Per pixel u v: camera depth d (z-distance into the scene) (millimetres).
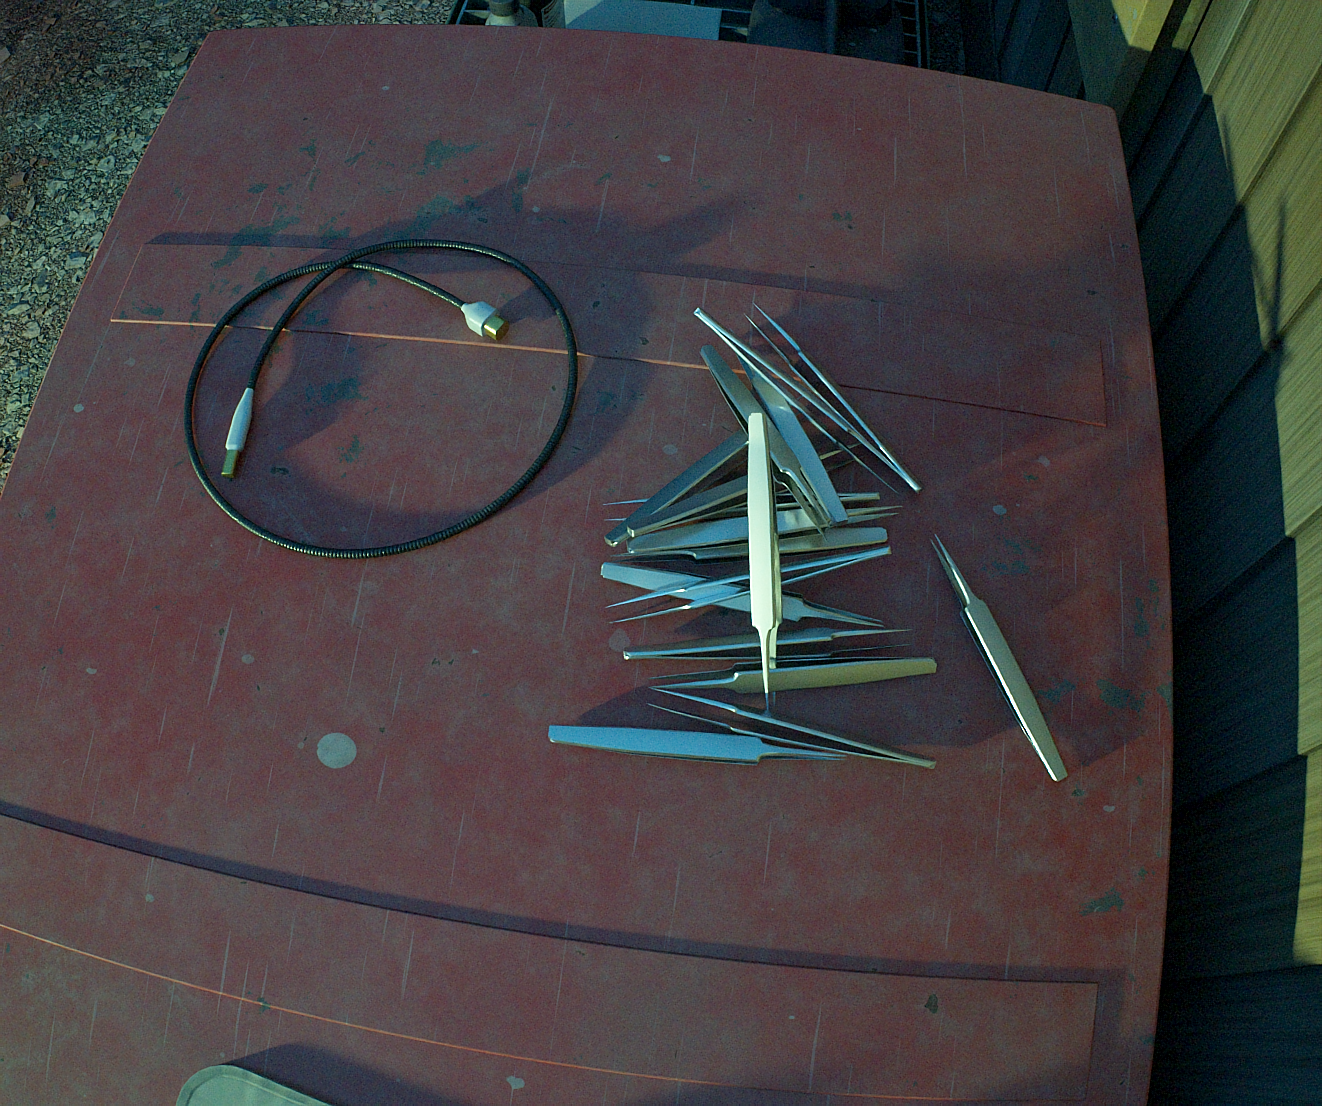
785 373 468
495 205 531
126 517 470
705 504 443
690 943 405
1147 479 477
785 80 565
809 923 408
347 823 421
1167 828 419
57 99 1416
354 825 421
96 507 471
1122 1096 378
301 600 455
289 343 502
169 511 470
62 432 486
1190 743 564
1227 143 562
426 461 479
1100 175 545
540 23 1099
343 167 543
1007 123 557
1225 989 467
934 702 440
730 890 413
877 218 529
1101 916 406
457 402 489
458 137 549
